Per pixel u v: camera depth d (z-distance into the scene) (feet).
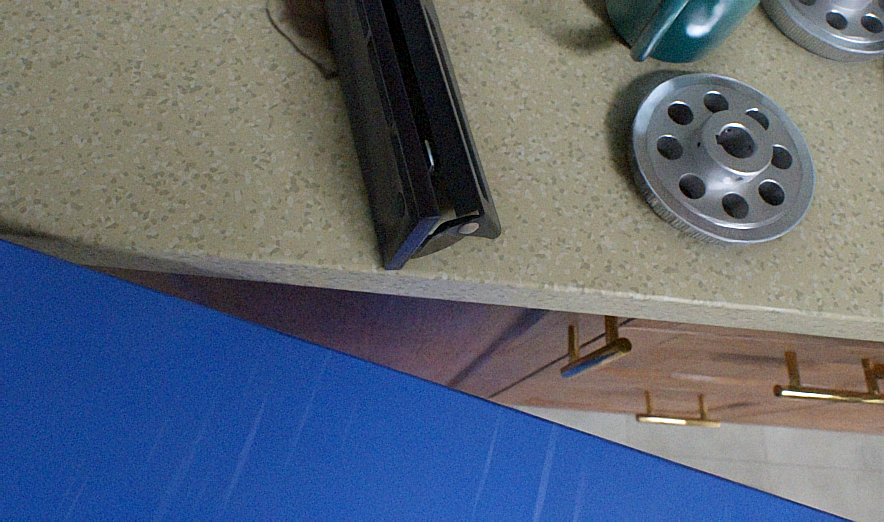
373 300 1.554
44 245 0.898
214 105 0.985
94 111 0.953
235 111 0.986
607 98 1.097
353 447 0.744
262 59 1.031
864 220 1.071
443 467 0.749
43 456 0.697
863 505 3.903
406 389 0.779
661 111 1.045
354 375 0.777
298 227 0.926
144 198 0.911
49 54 0.980
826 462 3.977
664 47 1.097
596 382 2.536
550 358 2.108
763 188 1.047
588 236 0.987
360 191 0.963
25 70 0.964
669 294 0.967
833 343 1.659
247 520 0.700
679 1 0.883
